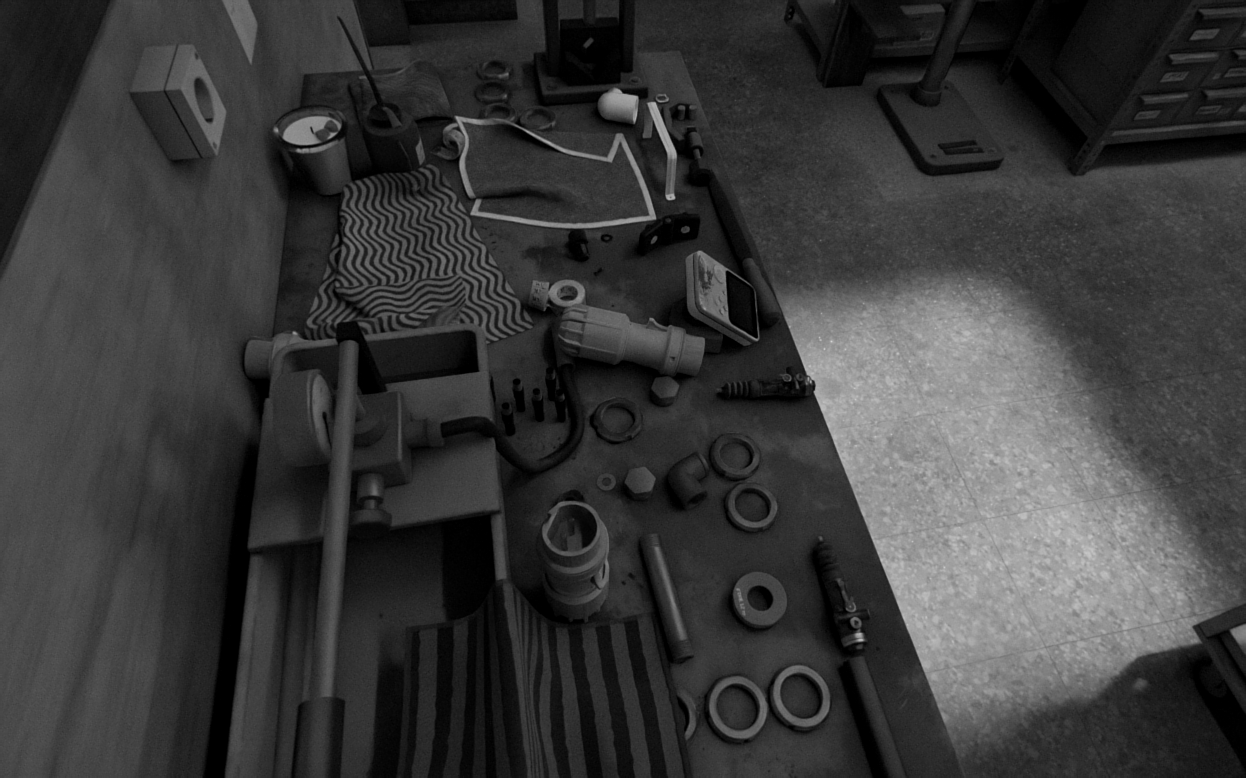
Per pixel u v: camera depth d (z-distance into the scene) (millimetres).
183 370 621
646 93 1144
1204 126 2415
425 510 574
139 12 628
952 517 1710
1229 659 1411
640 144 1087
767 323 884
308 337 832
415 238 942
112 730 463
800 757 621
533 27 2827
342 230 920
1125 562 1668
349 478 482
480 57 2690
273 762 526
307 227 950
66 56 482
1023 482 1775
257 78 917
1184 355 2040
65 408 459
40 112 446
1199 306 2154
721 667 660
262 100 925
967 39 2726
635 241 968
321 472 588
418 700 555
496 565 560
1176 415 1918
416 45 2711
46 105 453
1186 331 2093
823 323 2034
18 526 406
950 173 2440
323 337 824
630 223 988
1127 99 2235
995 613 1582
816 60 2803
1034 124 2640
